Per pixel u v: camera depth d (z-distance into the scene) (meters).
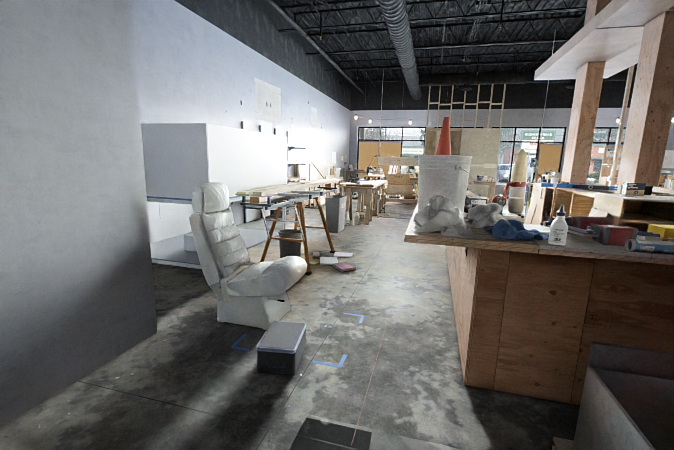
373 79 14.023
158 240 4.715
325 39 9.576
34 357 1.738
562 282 1.776
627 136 3.755
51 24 1.697
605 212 3.360
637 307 1.706
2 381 1.610
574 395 1.858
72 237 1.879
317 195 4.562
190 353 2.276
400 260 4.560
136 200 2.270
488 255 1.849
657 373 1.306
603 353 1.343
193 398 1.853
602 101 12.121
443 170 1.913
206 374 2.061
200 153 3.179
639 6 3.183
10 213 1.592
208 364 2.161
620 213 3.188
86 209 1.944
